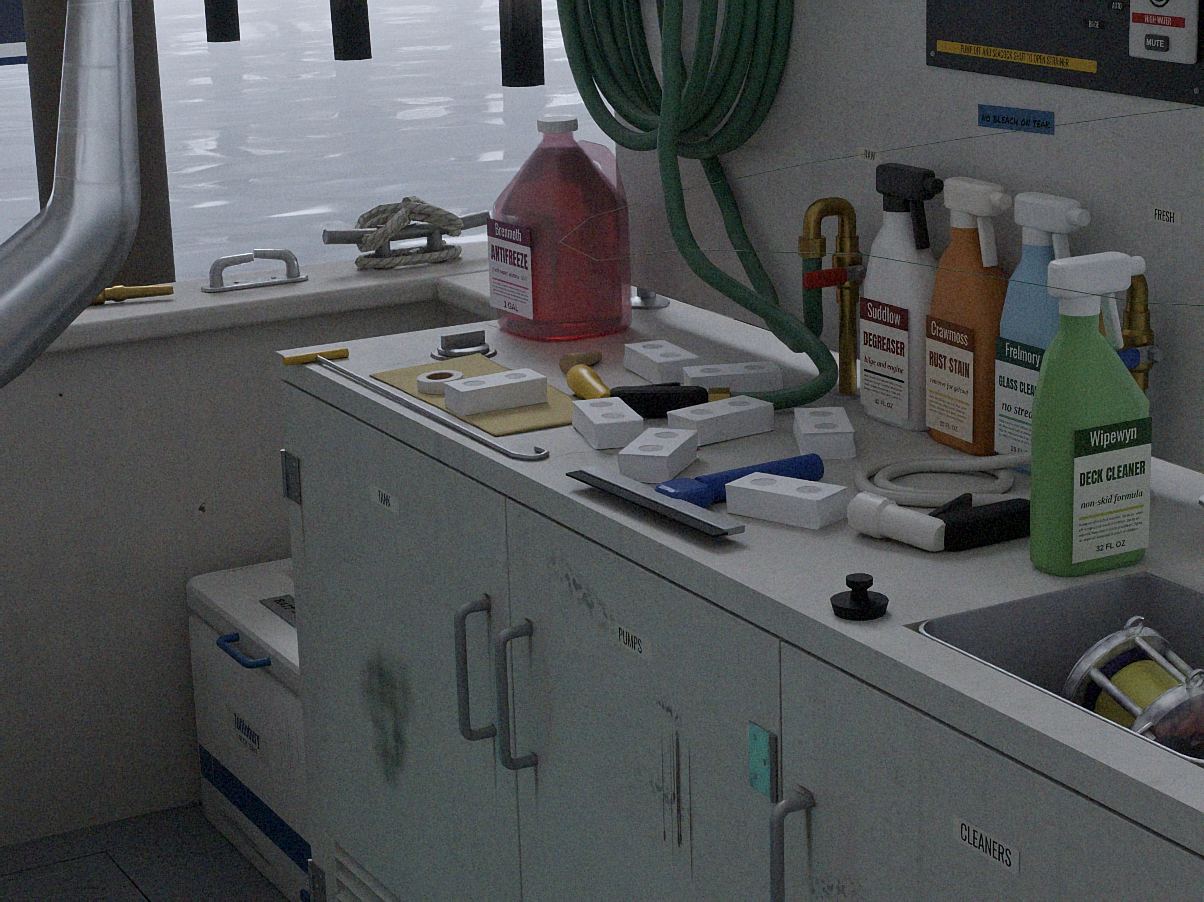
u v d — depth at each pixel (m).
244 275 3.921
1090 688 1.970
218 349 3.754
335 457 2.916
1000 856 1.855
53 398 3.647
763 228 2.904
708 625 2.193
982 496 2.316
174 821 3.830
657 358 2.818
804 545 2.227
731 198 2.927
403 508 2.760
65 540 3.703
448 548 2.667
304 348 3.049
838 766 2.038
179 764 3.871
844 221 2.686
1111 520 2.119
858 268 2.682
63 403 3.656
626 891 2.416
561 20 2.943
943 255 2.500
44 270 0.315
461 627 2.581
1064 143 2.402
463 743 2.712
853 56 2.690
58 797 3.786
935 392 2.531
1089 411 2.082
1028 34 2.418
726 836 2.223
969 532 2.192
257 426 3.811
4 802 3.746
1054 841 1.794
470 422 2.675
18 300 0.317
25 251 0.316
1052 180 2.426
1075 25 2.355
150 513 3.758
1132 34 2.268
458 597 2.664
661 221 3.111
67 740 3.773
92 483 3.704
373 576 2.868
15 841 3.768
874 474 2.433
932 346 2.523
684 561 2.214
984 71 2.487
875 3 2.640
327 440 2.930
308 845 3.430
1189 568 2.133
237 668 3.585
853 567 2.163
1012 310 2.401
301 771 3.412
